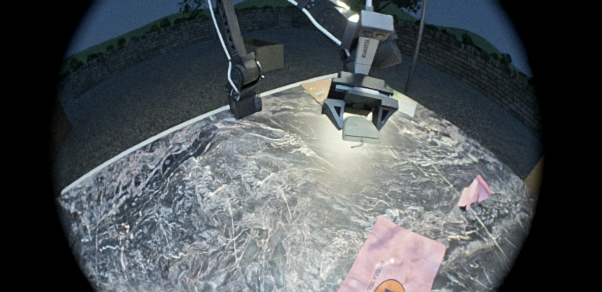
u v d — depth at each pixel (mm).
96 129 2015
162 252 258
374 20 170
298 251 293
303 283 247
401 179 414
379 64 274
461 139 545
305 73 3239
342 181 416
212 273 248
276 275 257
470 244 246
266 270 264
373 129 237
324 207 364
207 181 407
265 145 508
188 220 324
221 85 2877
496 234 237
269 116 619
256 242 304
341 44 281
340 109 280
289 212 356
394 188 394
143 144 508
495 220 268
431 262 235
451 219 308
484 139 1884
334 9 253
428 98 2769
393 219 333
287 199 379
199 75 3403
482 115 2540
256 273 258
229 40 474
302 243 305
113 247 227
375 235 296
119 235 255
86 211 266
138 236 269
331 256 284
